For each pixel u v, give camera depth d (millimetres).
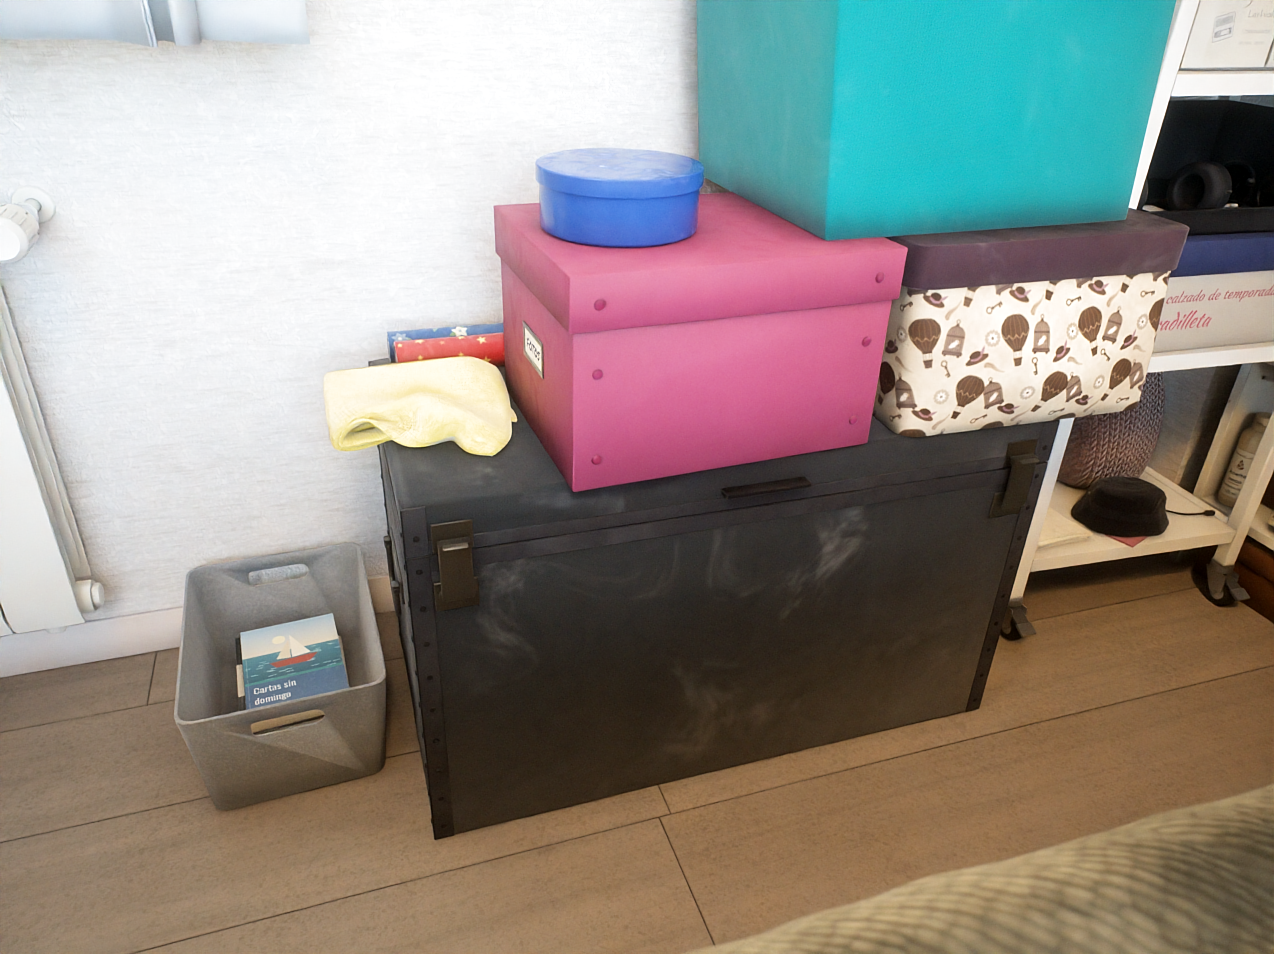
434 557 905
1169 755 1252
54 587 1155
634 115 1228
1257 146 1366
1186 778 1218
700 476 963
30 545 1121
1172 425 1674
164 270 1135
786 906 1031
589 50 1172
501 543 926
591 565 973
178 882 1034
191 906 1009
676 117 1248
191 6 832
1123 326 1033
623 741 1113
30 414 1117
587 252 856
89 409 1184
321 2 1057
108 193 1079
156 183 1089
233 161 1104
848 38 829
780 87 940
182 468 1257
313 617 1333
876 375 973
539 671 1019
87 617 1315
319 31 1069
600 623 1014
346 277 1208
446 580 906
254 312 1192
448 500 884
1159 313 1050
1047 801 1175
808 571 1079
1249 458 1527
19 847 1069
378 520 1390
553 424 929
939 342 972
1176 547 1479
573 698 1054
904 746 1248
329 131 1121
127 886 1029
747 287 860
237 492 1298
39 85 1011
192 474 1266
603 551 969
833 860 1085
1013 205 968
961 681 1271
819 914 383
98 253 1104
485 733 1036
